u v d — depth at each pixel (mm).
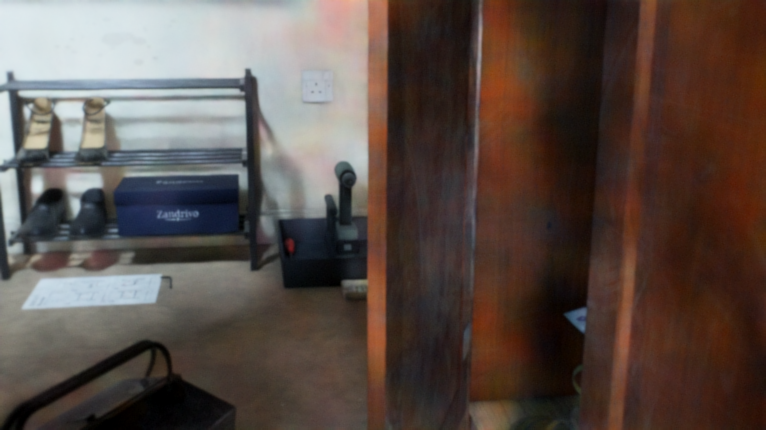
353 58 2396
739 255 524
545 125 1209
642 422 666
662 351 629
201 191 2178
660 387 634
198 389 1099
